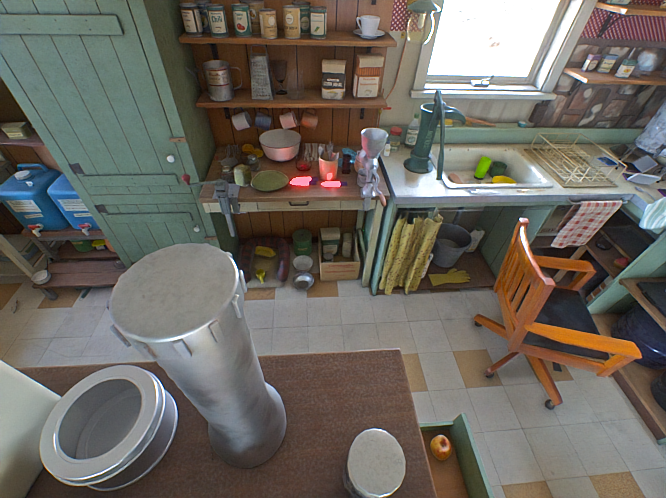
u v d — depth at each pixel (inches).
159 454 8.74
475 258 95.74
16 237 84.23
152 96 51.32
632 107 76.20
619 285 72.89
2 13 42.08
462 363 74.43
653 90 73.46
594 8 61.10
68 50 45.80
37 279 78.90
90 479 7.28
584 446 62.60
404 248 69.25
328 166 63.50
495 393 69.64
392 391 10.46
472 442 38.57
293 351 75.14
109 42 45.53
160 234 72.88
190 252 4.88
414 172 68.45
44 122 52.85
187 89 58.20
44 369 10.55
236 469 8.77
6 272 79.65
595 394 70.14
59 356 72.06
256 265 91.92
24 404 7.79
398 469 6.93
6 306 80.96
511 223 82.66
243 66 64.04
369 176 59.60
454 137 78.00
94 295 84.46
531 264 51.02
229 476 8.65
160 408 8.52
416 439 9.47
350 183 66.04
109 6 42.57
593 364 57.39
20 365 70.19
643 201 64.16
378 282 83.17
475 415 66.23
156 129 55.27
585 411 67.44
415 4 52.79
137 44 45.99
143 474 8.49
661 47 66.98
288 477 8.69
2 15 41.88
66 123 53.28
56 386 10.17
